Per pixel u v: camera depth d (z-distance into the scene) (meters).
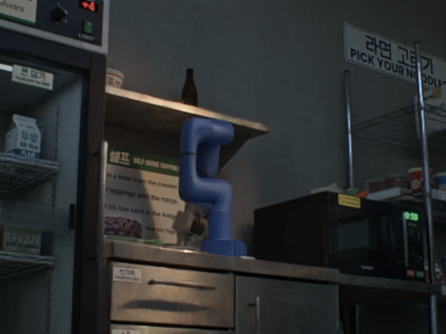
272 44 3.572
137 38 3.142
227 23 3.438
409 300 3.684
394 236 3.071
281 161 3.463
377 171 3.816
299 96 3.606
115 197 2.938
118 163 2.974
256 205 3.331
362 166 3.761
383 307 3.658
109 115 2.881
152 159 3.067
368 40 3.964
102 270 2.251
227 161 3.134
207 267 2.398
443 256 3.984
